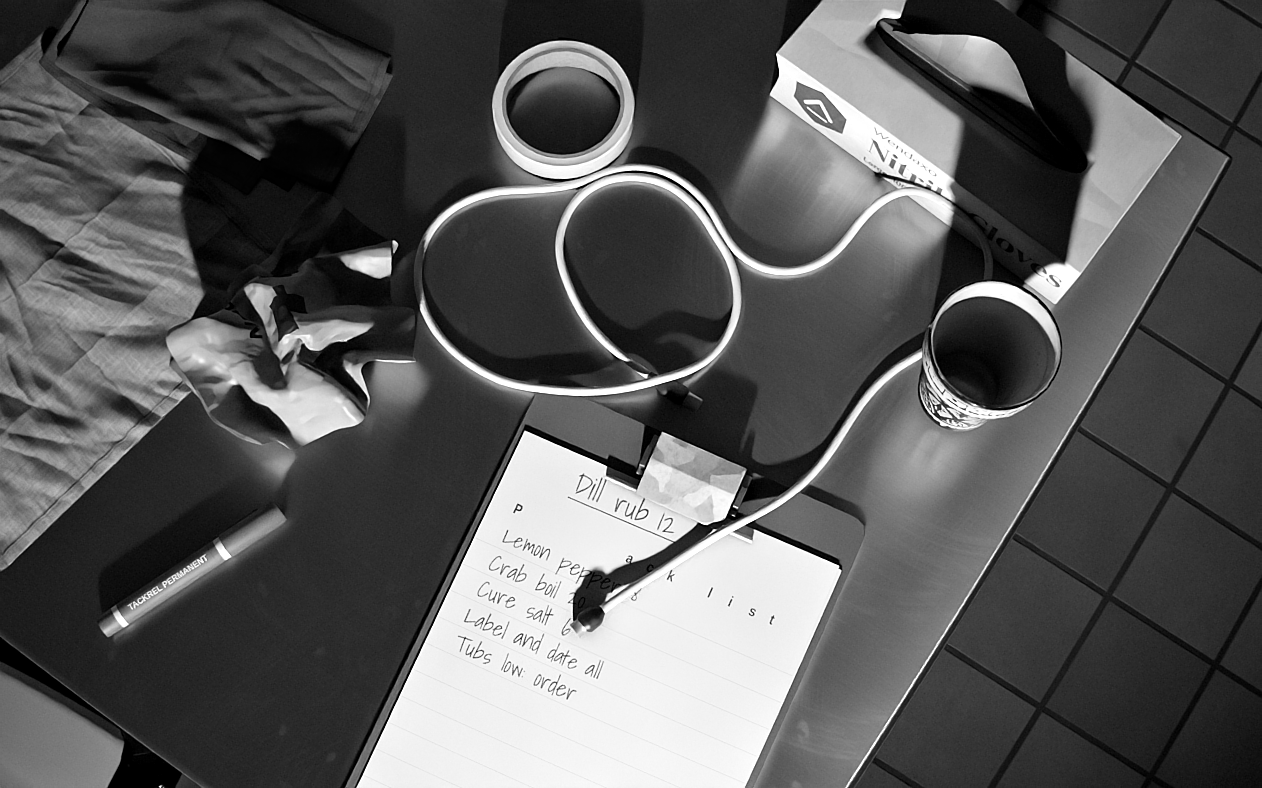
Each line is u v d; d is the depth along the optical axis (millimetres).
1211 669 1925
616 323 1109
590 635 1055
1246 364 2014
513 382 1093
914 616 1063
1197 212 1130
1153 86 2102
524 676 1049
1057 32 2119
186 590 1066
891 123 1068
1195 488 1977
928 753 1903
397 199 1130
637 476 1081
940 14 1087
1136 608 1942
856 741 1045
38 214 1127
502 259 1119
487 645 1054
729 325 1103
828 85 1074
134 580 1068
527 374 1101
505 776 1034
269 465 1086
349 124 1139
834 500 1081
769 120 1144
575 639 1055
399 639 1060
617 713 1044
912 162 1079
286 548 1073
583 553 1068
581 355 1104
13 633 1059
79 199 1129
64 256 1119
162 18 1152
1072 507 1971
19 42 1160
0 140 1140
